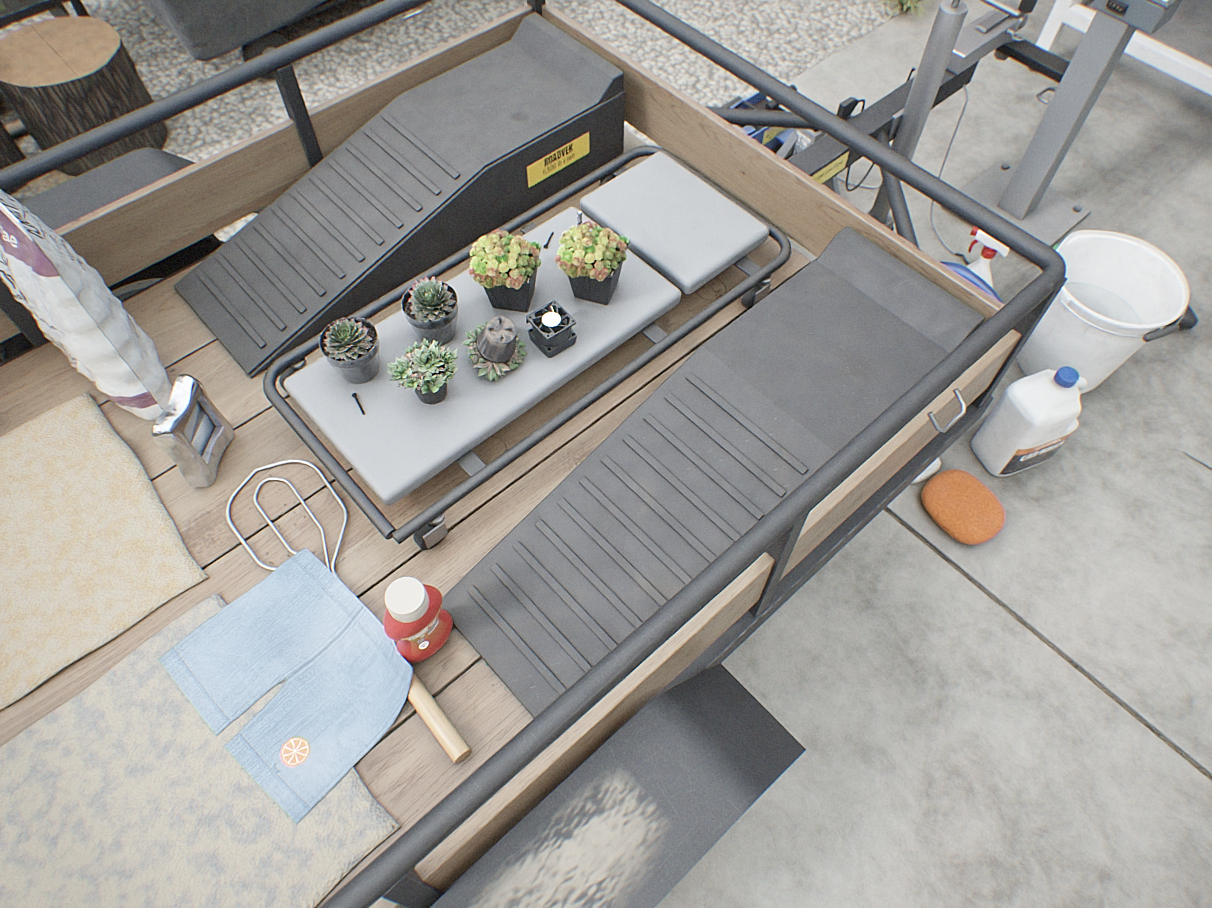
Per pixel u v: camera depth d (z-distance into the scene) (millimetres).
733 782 1029
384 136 1637
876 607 1769
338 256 1549
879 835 1534
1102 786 1583
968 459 1966
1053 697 1671
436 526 1294
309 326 1513
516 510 1363
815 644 1725
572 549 1255
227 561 1311
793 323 1364
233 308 1545
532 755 866
